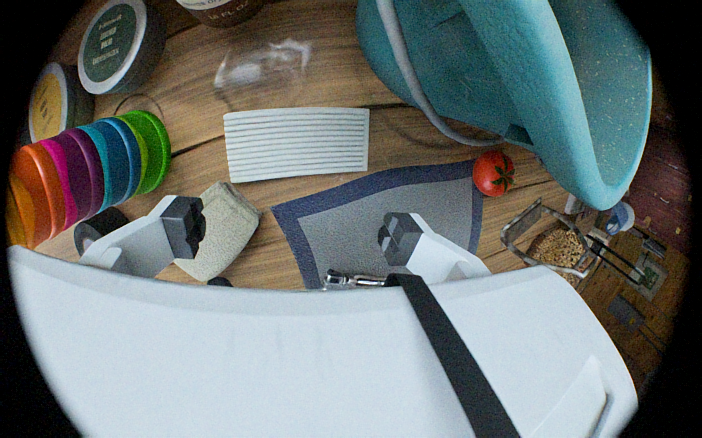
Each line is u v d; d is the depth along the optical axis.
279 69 0.158
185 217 0.055
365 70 0.173
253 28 0.134
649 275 1.020
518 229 0.298
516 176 0.265
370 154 0.211
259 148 0.165
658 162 0.727
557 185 0.301
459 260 0.069
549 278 0.053
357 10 0.127
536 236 0.348
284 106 0.174
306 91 0.172
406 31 0.077
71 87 0.066
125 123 0.104
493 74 0.052
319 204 0.223
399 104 0.195
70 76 0.060
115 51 0.074
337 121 0.178
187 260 0.176
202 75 0.142
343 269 0.268
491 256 0.330
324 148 0.185
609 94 0.071
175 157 0.168
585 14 0.054
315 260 0.252
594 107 0.086
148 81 0.125
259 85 0.160
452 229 0.278
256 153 0.166
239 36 0.134
